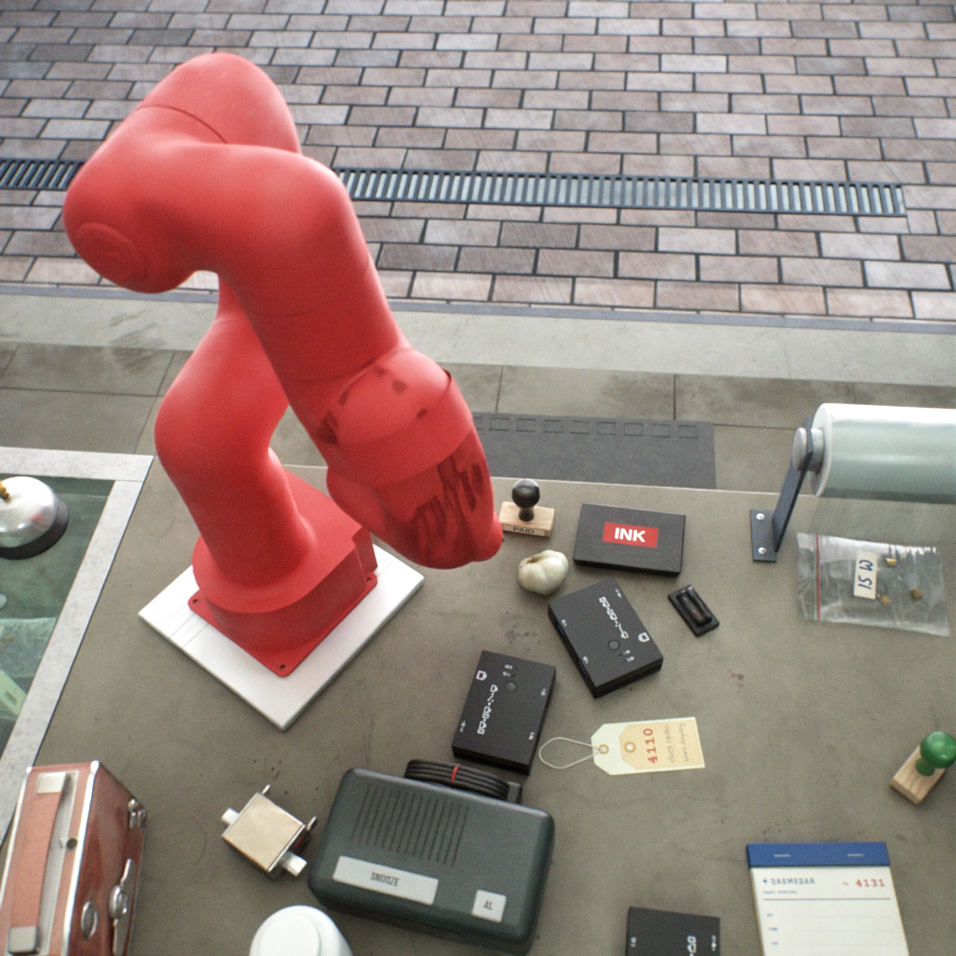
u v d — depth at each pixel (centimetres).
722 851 78.8
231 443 70.6
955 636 88.9
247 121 58.3
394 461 58.4
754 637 89.7
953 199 265.8
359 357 57.6
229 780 84.0
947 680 86.5
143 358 243.8
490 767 83.7
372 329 57.3
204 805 82.9
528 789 82.4
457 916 70.7
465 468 62.2
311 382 58.2
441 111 300.1
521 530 96.5
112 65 324.0
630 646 86.7
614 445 220.5
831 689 86.5
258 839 78.0
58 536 99.0
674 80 304.4
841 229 260.7
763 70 305.4
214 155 51.8
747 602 91.9
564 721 85.8
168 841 81.2
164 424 70.0
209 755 85.4
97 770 72.9
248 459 72.2
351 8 338.5
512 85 306.6
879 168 274.8
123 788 77.6
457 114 298.9
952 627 89.4
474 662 89.5
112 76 319.8
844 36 314.7
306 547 86.2
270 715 86.1
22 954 65.1
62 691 89.9
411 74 313.0
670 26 322.6
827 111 291.6
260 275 52.1
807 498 98.5
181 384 71.2
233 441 70.7
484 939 71.1
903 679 86.7
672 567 92.5
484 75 310.8
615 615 88.6
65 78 320.5
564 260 258.3
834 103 293.8
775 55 310.2
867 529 96.0
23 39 335.7
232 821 80.2
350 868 72.4
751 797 81.2
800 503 98.1
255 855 77.3
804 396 227.2
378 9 337.3
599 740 84.6
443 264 259.4
